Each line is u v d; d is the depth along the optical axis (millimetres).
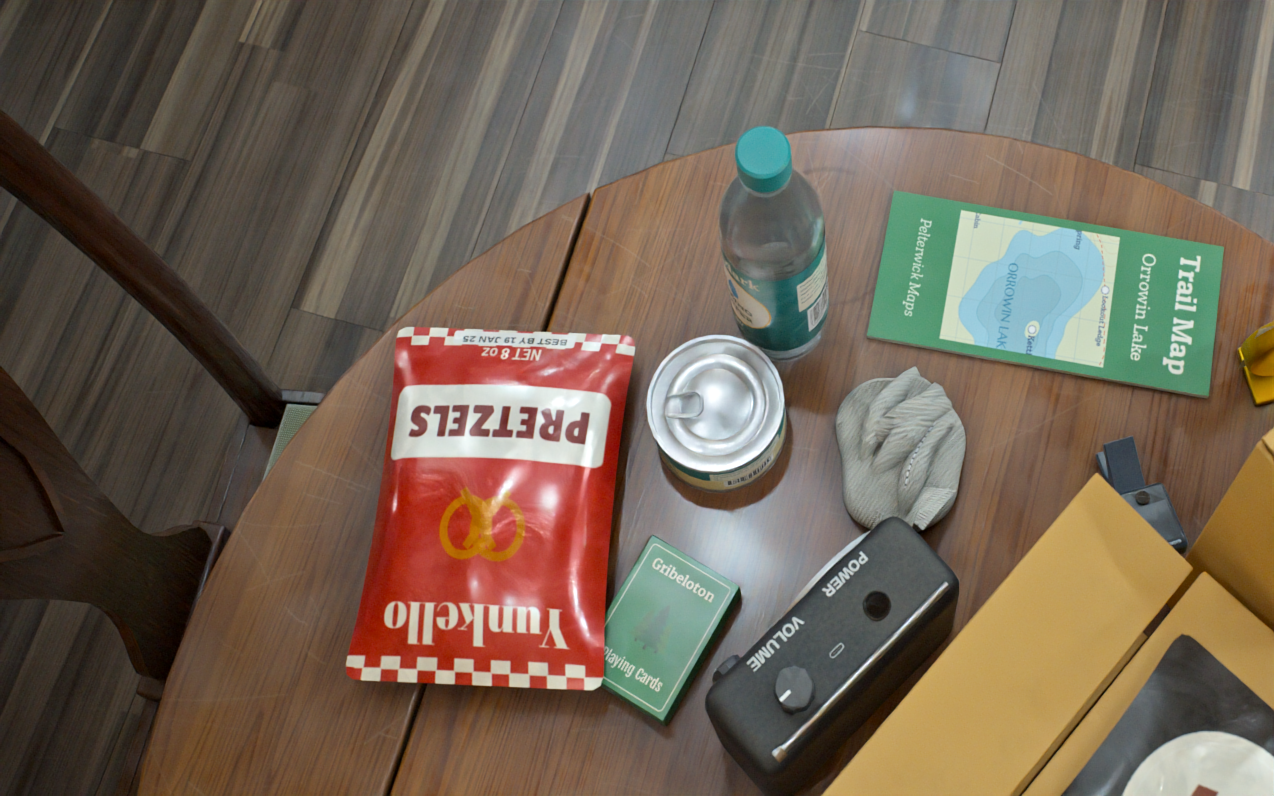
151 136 1963
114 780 1690
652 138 1957
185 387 1846
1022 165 1099
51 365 1857
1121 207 1087
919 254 1071
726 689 869
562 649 949
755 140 865
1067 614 829
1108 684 970
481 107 1974
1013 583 829
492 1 2029
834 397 1040
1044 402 1038
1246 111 1965
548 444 977
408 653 949
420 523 959
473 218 1921
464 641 947
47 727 1710
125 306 1883
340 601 995
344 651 984
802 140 1107
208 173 1944
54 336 1870
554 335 1026
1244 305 1061
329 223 1920
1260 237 1079
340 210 1926
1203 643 829
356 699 973
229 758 962
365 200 1930
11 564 1057
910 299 1060
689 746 962
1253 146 1948
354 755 961
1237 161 1941
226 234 1915
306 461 1028
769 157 862
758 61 1995
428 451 977
